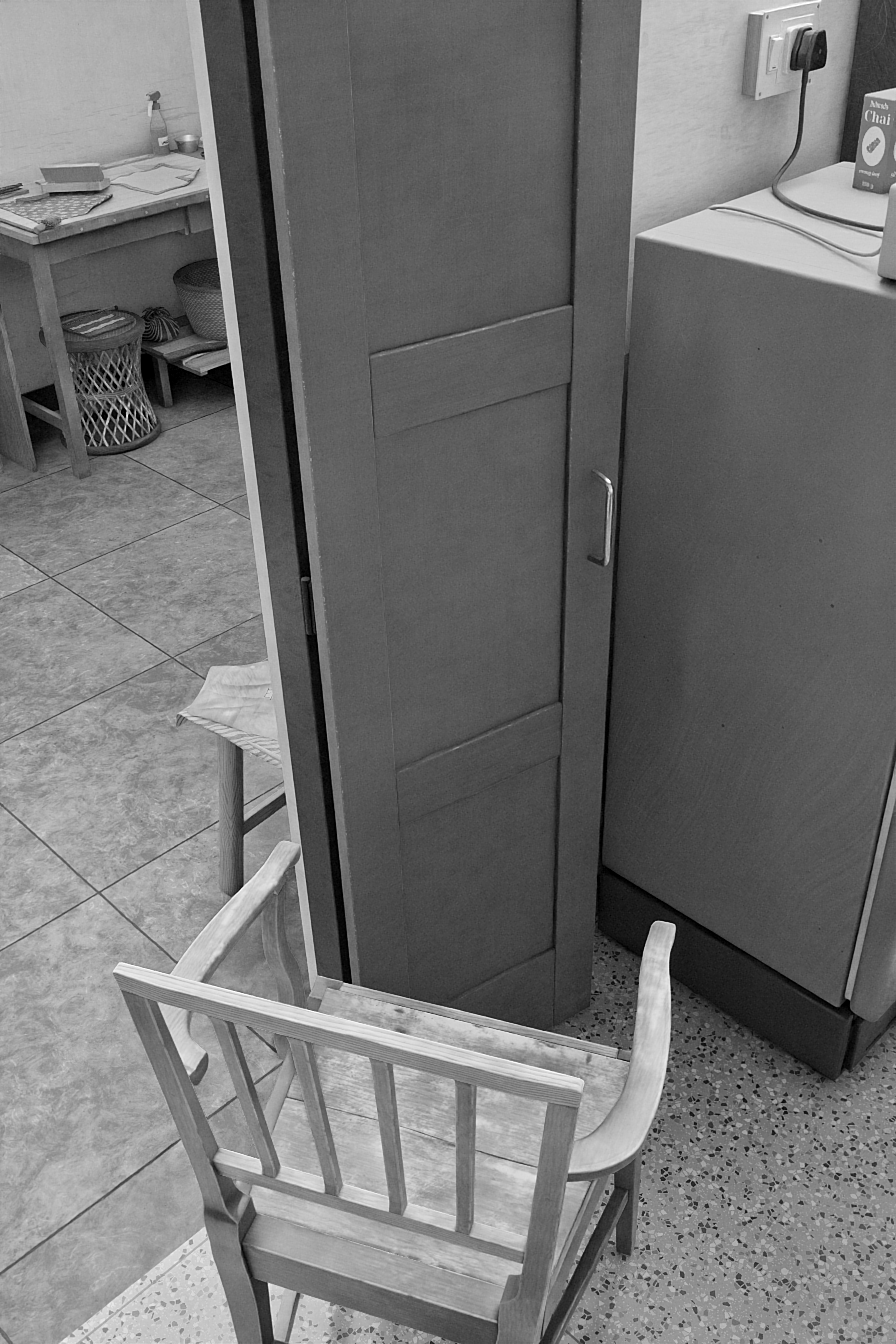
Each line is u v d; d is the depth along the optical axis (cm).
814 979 212.6
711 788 211.1
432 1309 145.1
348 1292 149.1
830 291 158.2
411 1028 177.8
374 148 134.3
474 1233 136.8
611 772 227.8
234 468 428.8
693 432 182.8
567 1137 119.2
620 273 159.0
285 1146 162.8
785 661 188.4
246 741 230.3
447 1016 179.4
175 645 341.1
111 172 435.5
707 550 190.2
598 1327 187.5
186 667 332.4
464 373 153.3
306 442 146.4
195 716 236.6
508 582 174.8
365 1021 179.0
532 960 219.2
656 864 229.6
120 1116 220.0
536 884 210.6
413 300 145.6
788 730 193.6
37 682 328.7
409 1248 150.9
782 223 176.6
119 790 292.2
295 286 135.9
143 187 416.0
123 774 296.9
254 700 235.6
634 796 226.1
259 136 132.4
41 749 305.6
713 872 219.5
